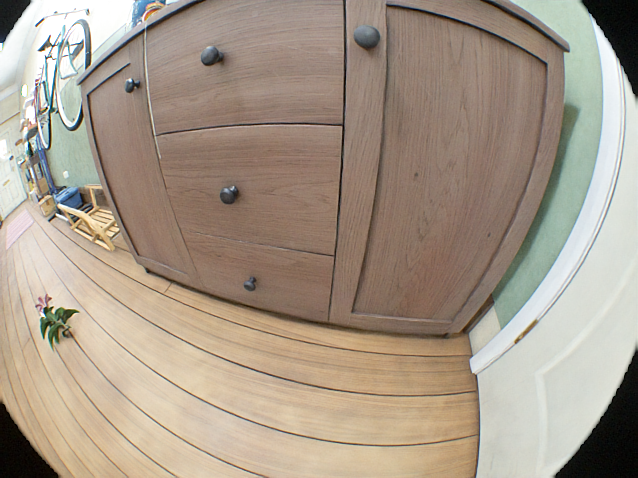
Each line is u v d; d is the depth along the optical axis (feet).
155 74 0.982
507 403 0.756
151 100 1.095
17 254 2.330
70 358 1.187
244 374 1.633
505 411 0.723
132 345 1.665
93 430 0.635
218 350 1.815
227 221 1.504
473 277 1.275
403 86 0.818
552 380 0.448
